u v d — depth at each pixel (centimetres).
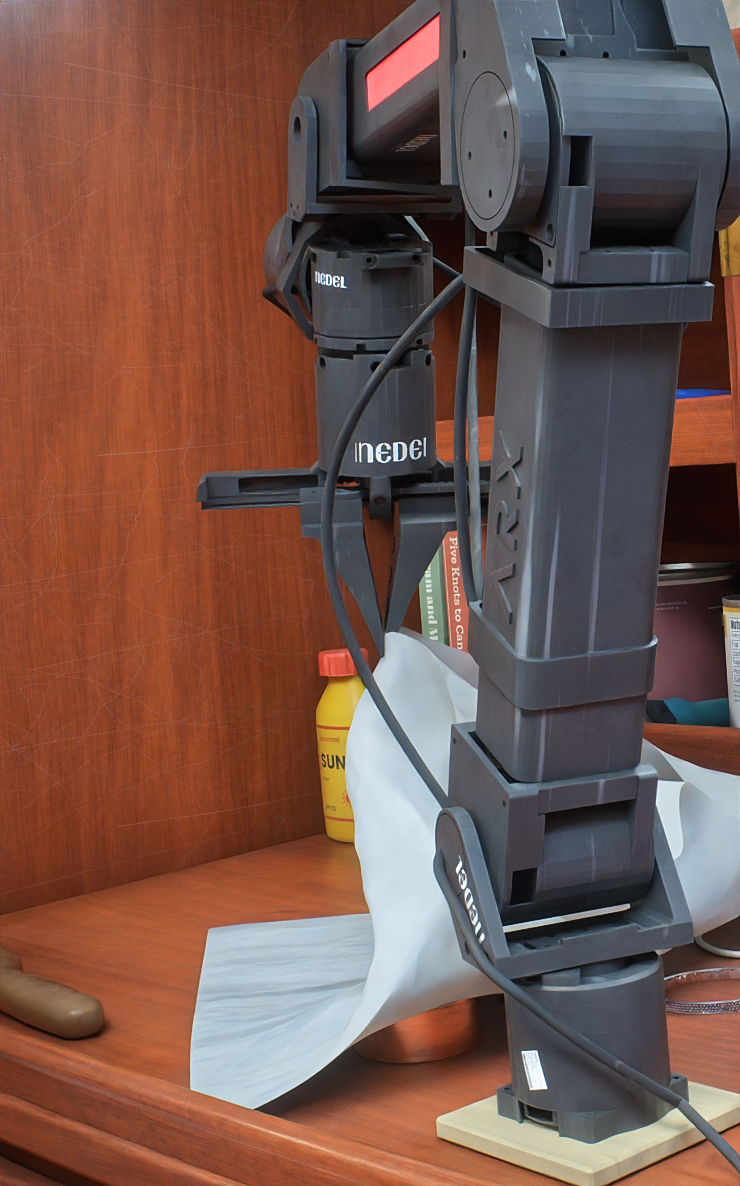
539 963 63.3
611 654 62.5
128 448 114.6
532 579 60.5
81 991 88.4
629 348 58.6
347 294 79.1
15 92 107.4
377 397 80.5
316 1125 68.3
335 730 122.2
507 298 58.4
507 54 54.3
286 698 125.0
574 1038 62.0
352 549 82.5
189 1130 64.4
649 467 60.6
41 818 108.8
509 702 63.0
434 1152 65.0
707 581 130.6
